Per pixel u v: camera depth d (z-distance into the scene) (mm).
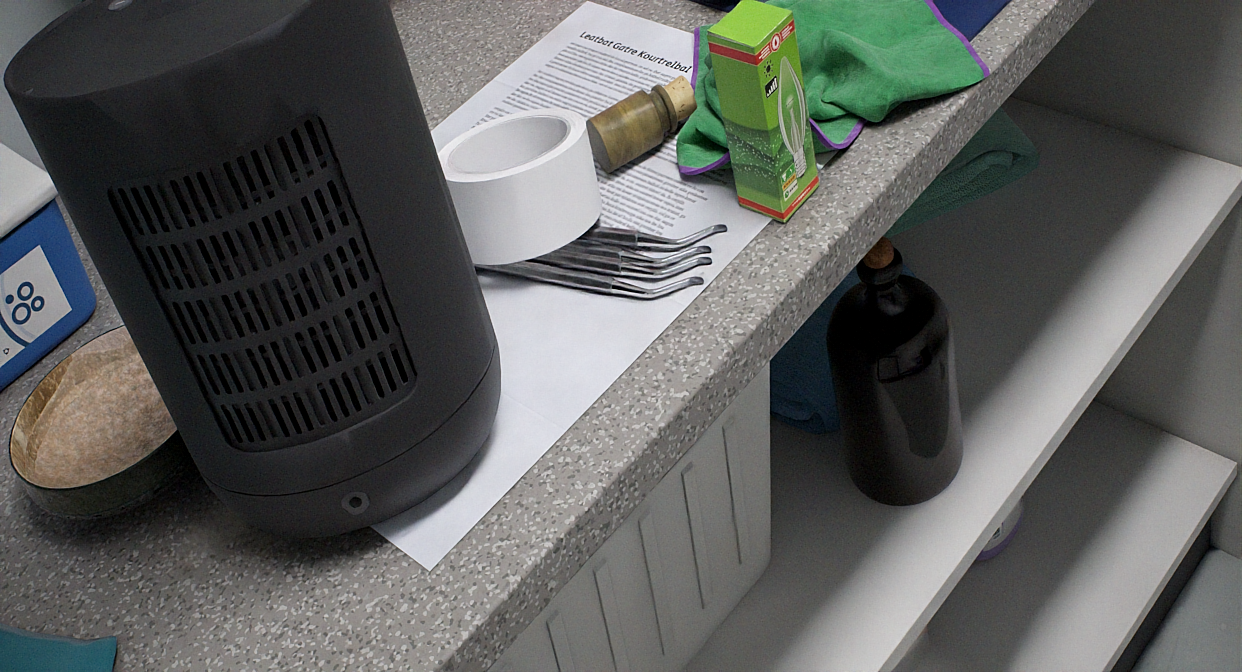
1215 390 1657
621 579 1079
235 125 640
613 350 857
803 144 894
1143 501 1685
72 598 822
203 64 622
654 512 1081
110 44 669
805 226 896
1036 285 1424
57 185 678
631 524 1063
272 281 689
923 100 957
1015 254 1462
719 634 1225
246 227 670
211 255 675
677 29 1091
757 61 839
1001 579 1658
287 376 820
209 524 836
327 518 772
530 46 1127
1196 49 1438
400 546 788
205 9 670
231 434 743
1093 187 1504
